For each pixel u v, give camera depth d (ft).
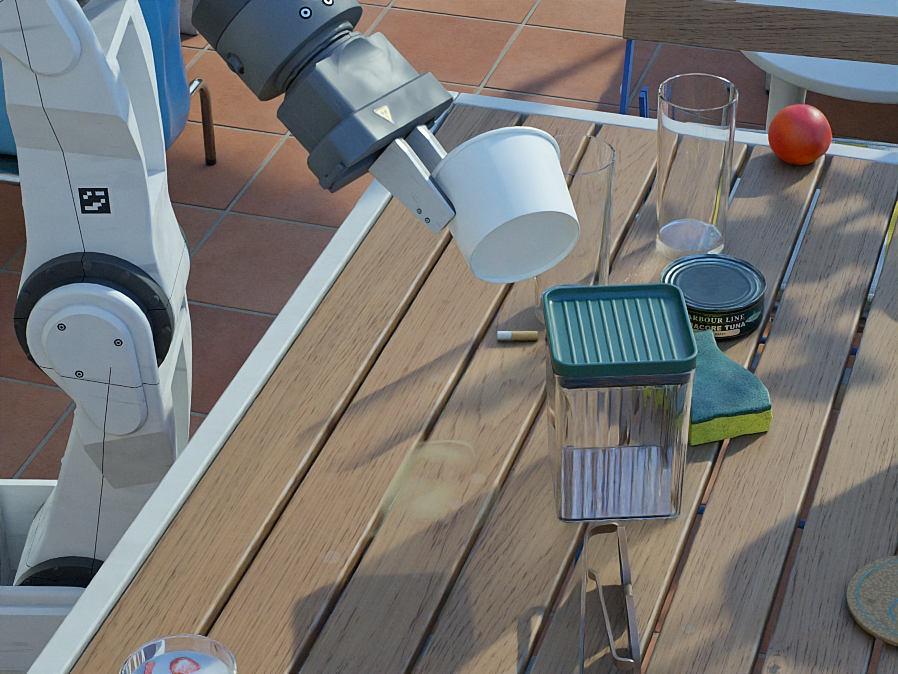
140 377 6.498
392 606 4.944
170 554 5.106
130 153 6.223
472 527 5.176
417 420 5.533
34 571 7.053
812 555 5.073
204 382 9.887
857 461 5.368
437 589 4.991
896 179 6.507
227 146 11.704
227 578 5.032
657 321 5.092
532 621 4.896
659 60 12.475
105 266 6.394
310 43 4.526
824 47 7.956
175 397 7.076
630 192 6.464
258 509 5.242
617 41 12.687
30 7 5.870
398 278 6.088
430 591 4.985
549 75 12.340
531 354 5.770
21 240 10.932
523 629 4.874
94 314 6.360
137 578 5.036
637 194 6.455
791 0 9.670
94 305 6.372
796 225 6.297
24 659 7.102
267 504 5.257
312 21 4.492
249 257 10.769
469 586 4.998
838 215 6.340
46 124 6.135
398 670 4.769
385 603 4.953
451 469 5.362
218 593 4.989
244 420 5.542
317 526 5.185
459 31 12.818
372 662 4.791
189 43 12.732
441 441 5.458
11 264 10.744
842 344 5.790
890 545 5.100
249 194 11.281
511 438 5.464
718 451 5.452
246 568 5.116
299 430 5.504
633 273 6.094
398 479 5.332
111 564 5.084
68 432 9.586
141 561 5.108
